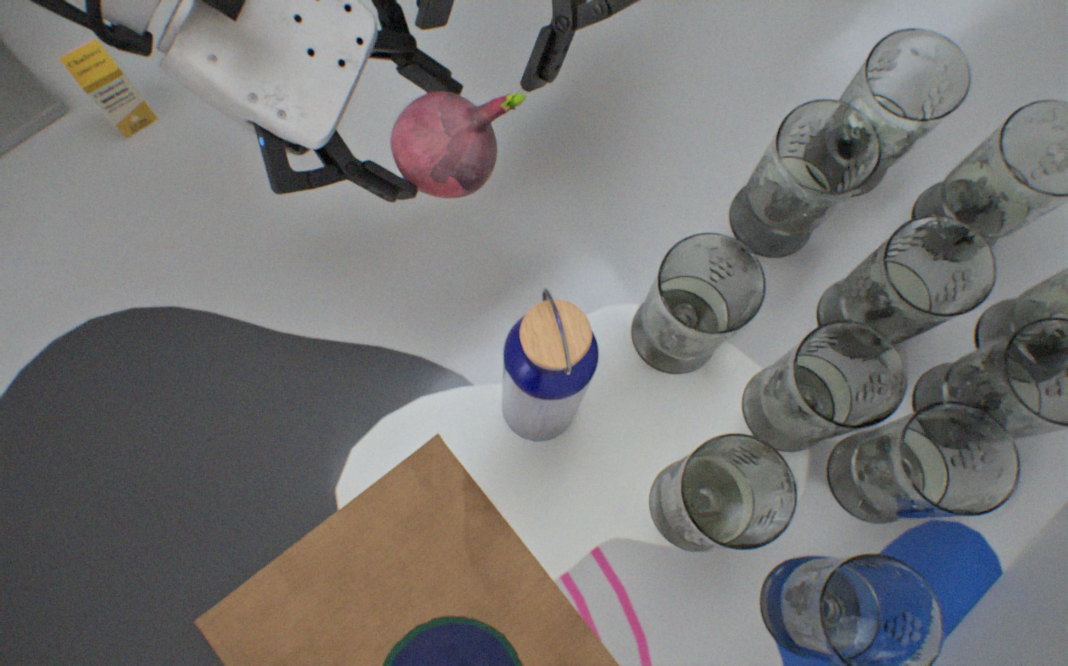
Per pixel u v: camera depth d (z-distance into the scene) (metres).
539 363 0.537
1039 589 0.705
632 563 0.757
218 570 0.738
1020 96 0.894
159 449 0.760
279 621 0.729
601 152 0.856
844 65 0.894
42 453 0.755
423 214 0.829
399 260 0.816
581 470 0.775
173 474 0.756
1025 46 0.909
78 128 0.831
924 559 0.773
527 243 0.828
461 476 0.766
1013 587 0.739
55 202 0.812
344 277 0.809
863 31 0.905
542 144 0.855
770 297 0.827
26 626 0.721
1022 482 0.795
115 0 0.490
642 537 0.763
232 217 0.818
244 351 0.786
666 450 0.784
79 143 0.827
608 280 0.823
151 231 0.810
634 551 0.760
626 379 0.799
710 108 0.875
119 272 0.798
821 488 0.783
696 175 0.855
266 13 0.524
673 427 0.790
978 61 0.902
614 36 0.889
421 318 0.803
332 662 0.723
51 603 0.726
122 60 0.851
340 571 0.741
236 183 0.826
